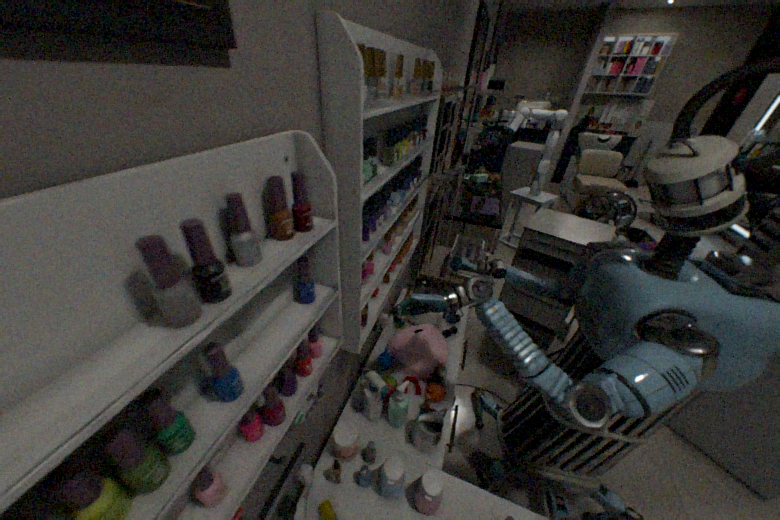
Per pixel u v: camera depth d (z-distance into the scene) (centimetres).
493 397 176.9
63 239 18.3
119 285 22.0
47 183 17.9
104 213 20.1
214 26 24.1
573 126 528.6
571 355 102.9
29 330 17.8
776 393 125.0
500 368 194.7
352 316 65.3
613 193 355.6
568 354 103.2
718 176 57.8
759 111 361.2
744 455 138.5
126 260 22.1
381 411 88.3
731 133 395.3
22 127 16.4
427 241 166.3
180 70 23.6
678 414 158.1
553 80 515.7
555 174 535.8
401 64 61.3
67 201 18.1
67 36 17.2
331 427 87.8
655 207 67.9
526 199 281.2
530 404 117.9
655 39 429.1
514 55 518.5
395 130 65.7
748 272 67.6
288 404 45.4
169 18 20.9
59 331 19.2
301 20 35.3
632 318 71.9
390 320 123.0
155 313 25.0
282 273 42.1
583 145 438.6
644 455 151.4
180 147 25.1
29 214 16.7
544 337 203.7
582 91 465.1
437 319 118.8
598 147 428.0
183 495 33.7
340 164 46.8
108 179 19.8
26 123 16.5
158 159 23.6
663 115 485.0
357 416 88.7
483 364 197.1
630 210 338.4
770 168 313.1
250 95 30.8
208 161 26.6
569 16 468.1
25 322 17.6
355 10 46.1
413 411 90.5
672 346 62.2
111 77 19.6
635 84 461.1
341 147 45.2
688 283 70.2
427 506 65.8
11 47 15.4
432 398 90.9
